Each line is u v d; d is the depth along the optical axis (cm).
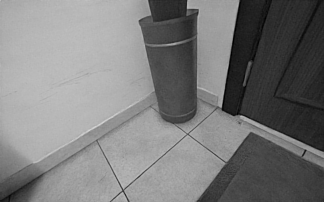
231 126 61.4
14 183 53.3
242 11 42.7
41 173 58.0
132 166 54.3
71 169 57.6
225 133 59.1
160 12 39.4
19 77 42.8
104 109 65.2
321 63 37.0
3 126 45.2
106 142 65.7
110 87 62.6
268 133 56.0
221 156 51.7
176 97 57.5
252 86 53.4
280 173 44.3
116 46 56.9
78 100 56.1
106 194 47.9
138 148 60.3
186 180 47.2
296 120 47.9
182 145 58.0
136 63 66.0
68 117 56.3
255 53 47.8
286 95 46.0
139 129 68.8
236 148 53.2
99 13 48.7
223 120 64.7
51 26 42.5
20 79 43.1
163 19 40.6
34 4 38.9
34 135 51.5
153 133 65.4
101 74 57.7
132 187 48.3
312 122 44.8
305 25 35.9
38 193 52.4
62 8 42.5
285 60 42.0
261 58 46.4
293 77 42.4
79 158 61.1
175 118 65.5
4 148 47.8
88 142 65.8
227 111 67.1
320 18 33.4
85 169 56.5
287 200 39.3
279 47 41.6
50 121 52.8
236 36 47.4
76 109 57.0
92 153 62.1
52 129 54.4
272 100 50.4
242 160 48.9
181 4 40.5
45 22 41.5
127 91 69.2
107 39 53.7
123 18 54.3
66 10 43.2
